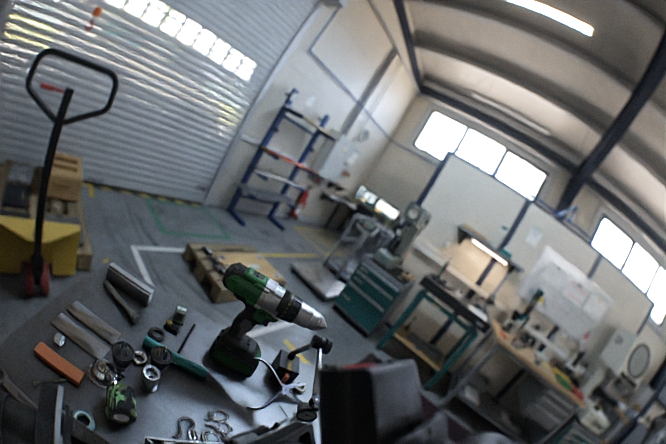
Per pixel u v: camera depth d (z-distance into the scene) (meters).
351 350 2.358
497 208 2.726
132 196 2.464
